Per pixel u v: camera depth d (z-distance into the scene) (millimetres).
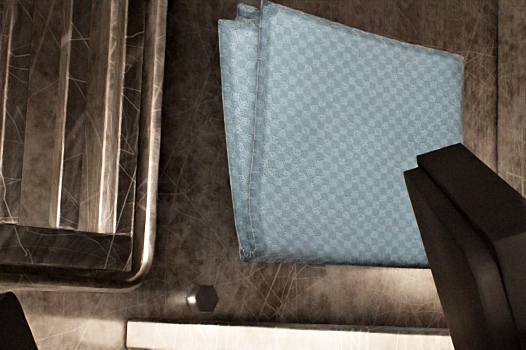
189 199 393
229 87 401
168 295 383
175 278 385
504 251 81
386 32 472
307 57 425
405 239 453
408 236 455
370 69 449
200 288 385
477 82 512
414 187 110
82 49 331
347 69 440
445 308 118
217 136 404
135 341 363
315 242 415
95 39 353
